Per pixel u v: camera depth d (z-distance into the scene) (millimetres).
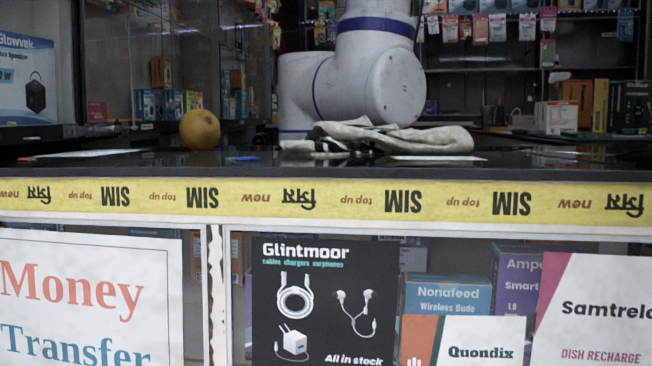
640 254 1085
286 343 577
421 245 820
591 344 475
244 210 559
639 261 451
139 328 632
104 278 636
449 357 523
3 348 706
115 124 1243
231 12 2752
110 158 749
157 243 607
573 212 456
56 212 633
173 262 604
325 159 618
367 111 1014
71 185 620
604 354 473
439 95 3672
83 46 1075
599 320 470
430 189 496
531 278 519
